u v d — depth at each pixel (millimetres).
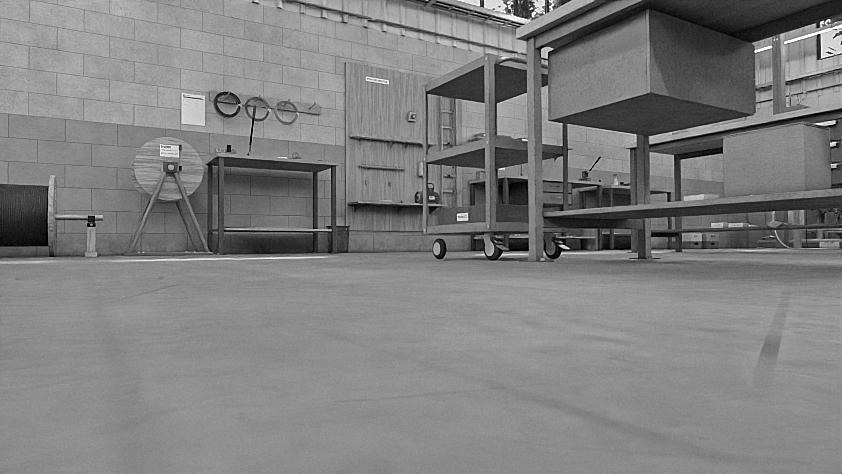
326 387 231
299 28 5942
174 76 5288
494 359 286
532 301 585
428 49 6790
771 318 438
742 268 1374
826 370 256
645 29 1745
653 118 2081
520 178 6530
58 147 4793
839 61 9125
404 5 6592
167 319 456
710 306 527
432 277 1058
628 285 812
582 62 1968
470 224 2378
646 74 1741
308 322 432
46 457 155
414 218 6613
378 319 447
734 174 1626
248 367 271
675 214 1977
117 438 170
